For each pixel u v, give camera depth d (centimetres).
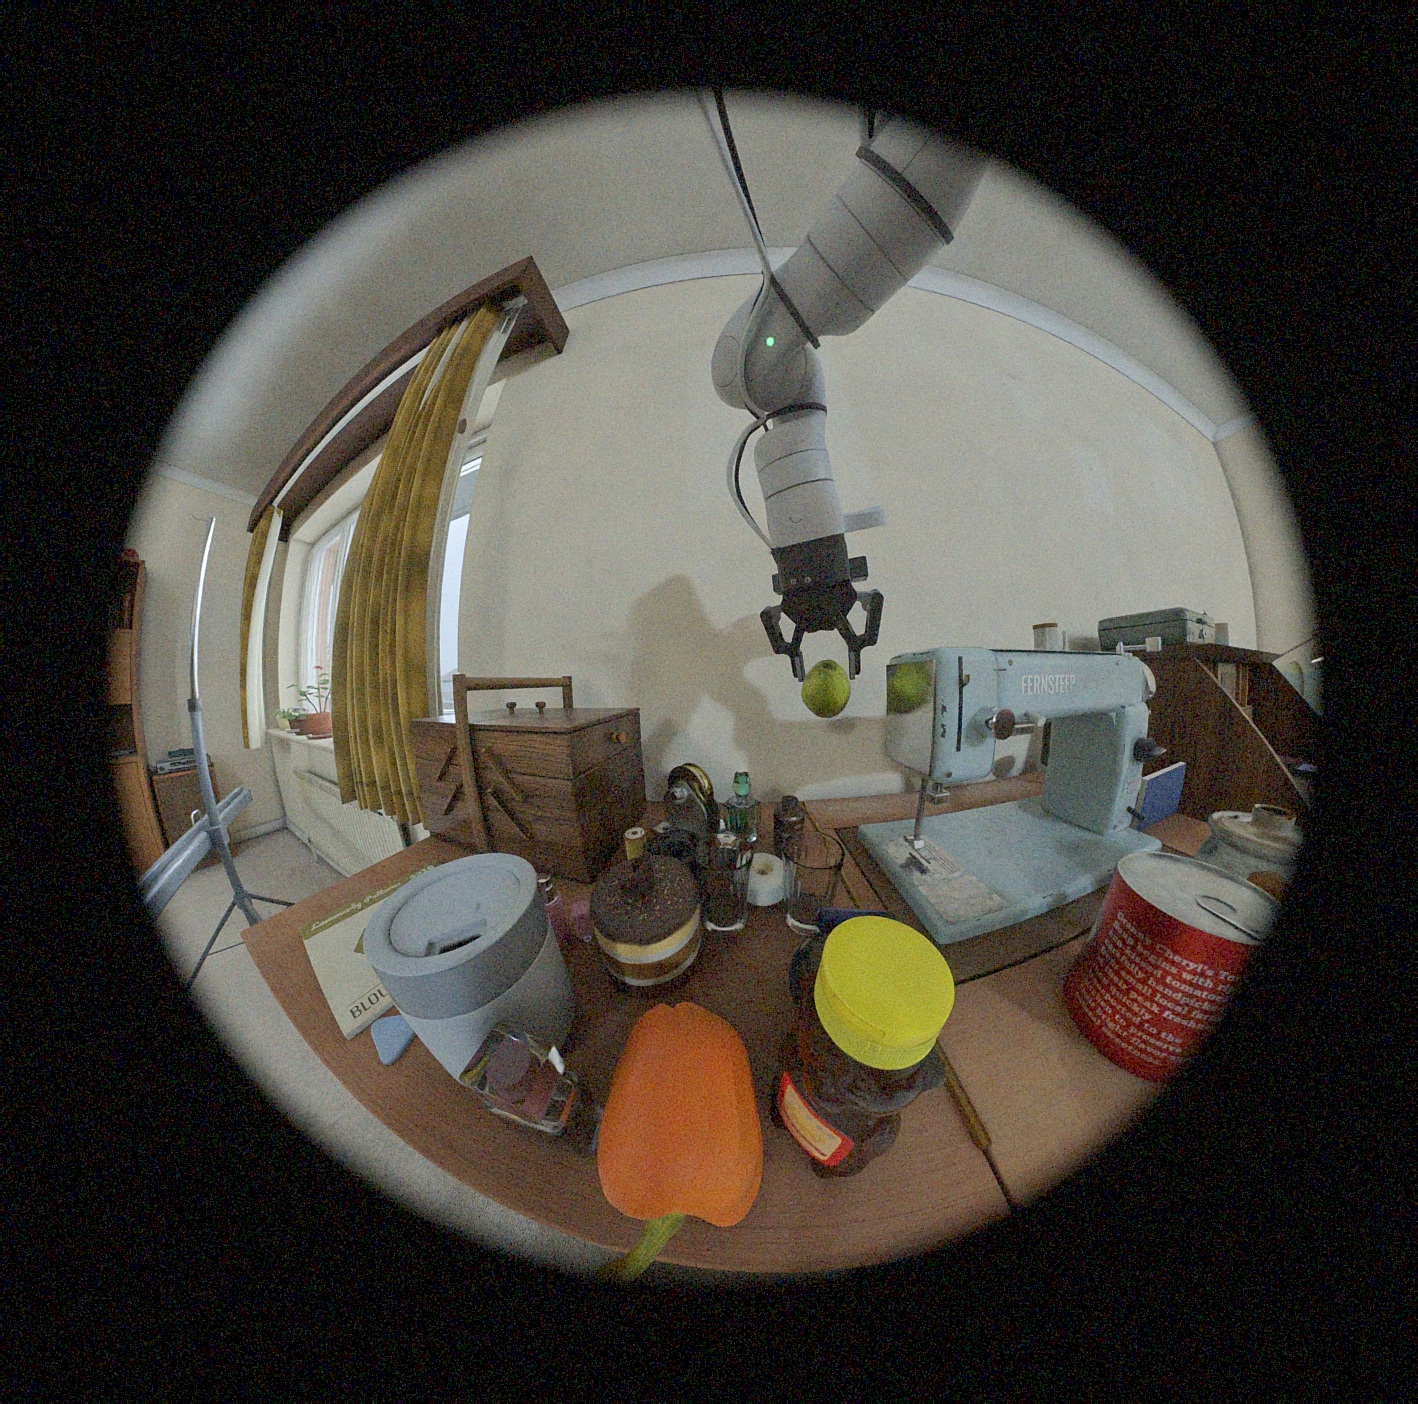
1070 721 20.7
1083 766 18.6
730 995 13.0
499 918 8.8
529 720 27.5
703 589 45.9
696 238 31.5
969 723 16.6
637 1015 11.4
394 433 30.2
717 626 45.9
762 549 44.6
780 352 11.6
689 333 43.4
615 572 47.3
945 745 17.2
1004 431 37.1
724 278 41.2
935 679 17.6
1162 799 13.7
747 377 13.7
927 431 39.7
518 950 8.2
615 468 46.5
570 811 23.5
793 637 27.7
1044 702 16.0
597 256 33.3
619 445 46.3
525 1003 7.5
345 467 58.9
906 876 19.8
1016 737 40.8
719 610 45.8
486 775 24.8
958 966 11.5
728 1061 6.1
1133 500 31.8
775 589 32.3
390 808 35.1
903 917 17.3
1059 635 38.6
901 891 19.4
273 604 70.7
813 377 14.8
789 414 17.9
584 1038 9.4
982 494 39.3
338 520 74.4
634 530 46.6
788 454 16.9
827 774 45.1
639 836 28.2
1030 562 38.8
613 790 31.4
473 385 35.4
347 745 36.9
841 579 21.7
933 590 41.8
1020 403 35.4
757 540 44.6
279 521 54.4
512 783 24.0
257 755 66.5
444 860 23.4
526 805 24.2
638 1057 6.0
